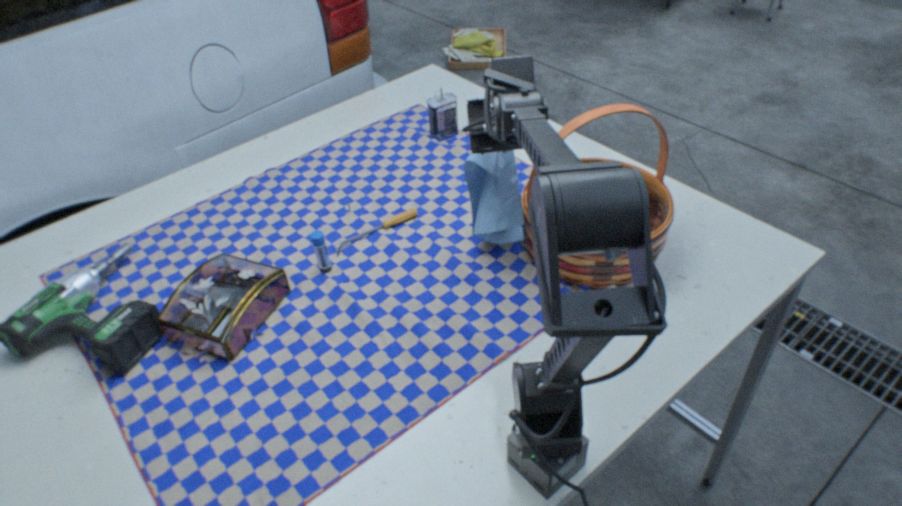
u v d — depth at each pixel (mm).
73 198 1579
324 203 1460
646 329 511
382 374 1085
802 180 2896
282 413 1037
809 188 2849
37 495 953
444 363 1092
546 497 899
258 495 932
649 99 3521
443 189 1475
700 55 3887
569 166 557
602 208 502
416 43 4253
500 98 862
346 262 1300
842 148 3066
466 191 1465
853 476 1838
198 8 1629
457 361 1095
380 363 1103
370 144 1640
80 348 1168
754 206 2778
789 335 2474
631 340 1112
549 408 841
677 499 1813
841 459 1879
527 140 755
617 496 1829
